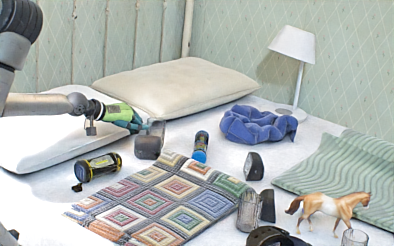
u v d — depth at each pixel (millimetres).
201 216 1896
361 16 2657
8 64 1333
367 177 2233
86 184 2049
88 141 2185
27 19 1345
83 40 2737
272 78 2993
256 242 1681
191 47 3249
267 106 2792
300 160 2365
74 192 1996
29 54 2543
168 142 2411
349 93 2769
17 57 1343
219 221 1923
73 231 1800
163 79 2626
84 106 1965
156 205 1929
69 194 1983
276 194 2109
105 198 1932
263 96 3047
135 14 2930
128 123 2049
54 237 1815
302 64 2716
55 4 2567
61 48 2658
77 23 2684
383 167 2257
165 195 1989
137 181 2047
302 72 2888
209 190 2035
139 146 2218
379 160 2249
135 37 2897
